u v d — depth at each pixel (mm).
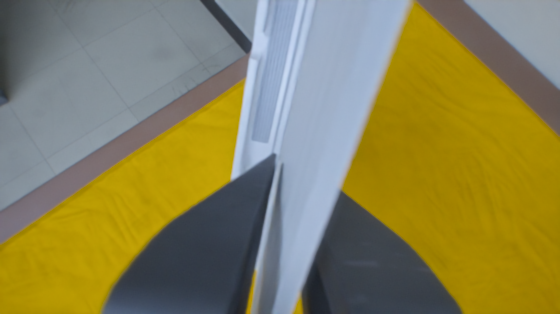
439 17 426
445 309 54
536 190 365
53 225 308
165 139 343
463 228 344
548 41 391
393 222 339
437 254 334
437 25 420
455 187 357
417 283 59
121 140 339
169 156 338
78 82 1135
